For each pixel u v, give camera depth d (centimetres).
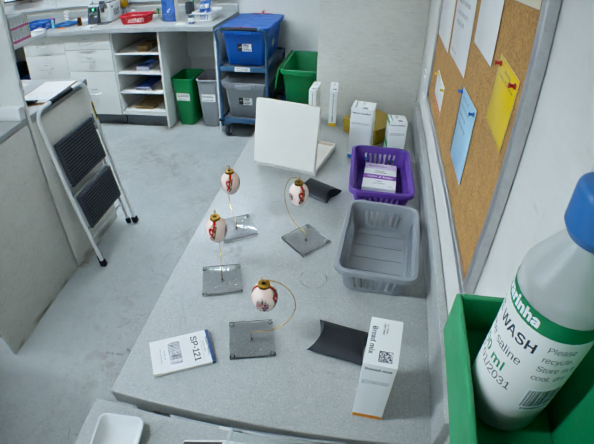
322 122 164.5
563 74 38.2
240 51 315.2
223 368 77.8
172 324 85.4
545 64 42.1
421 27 154.6
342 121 165.9
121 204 248.3
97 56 330.0
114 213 259.1
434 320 81.1
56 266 204.6
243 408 71.3
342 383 76.2
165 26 305.5
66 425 150.7
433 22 137.3
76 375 170.4
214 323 86.3
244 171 133.9
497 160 55.9
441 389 66.5
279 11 348.4
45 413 153.5
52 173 194.0
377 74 169.0
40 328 188.8
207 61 384.9
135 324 196.4
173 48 345.3
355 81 172.3
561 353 22.5
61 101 192.2
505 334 25.3
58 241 204.7
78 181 204.5
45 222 192.7
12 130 161.6
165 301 90.3
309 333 85.3
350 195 125.0
